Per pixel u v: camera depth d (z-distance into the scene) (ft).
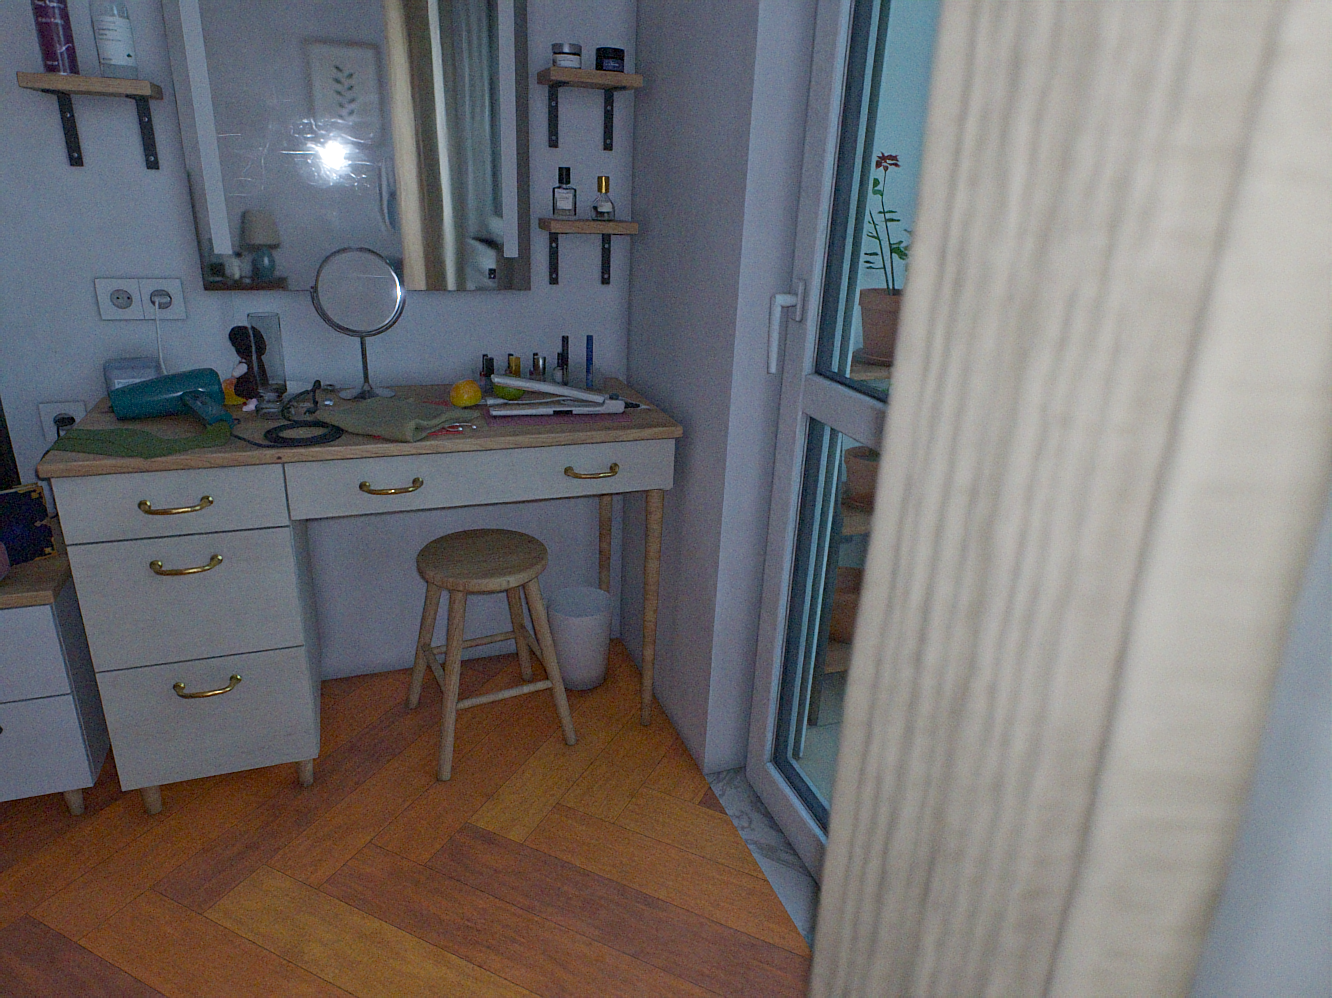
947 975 1.851
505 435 5.396
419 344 6.460
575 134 6.316
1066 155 1.383
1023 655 1.558
